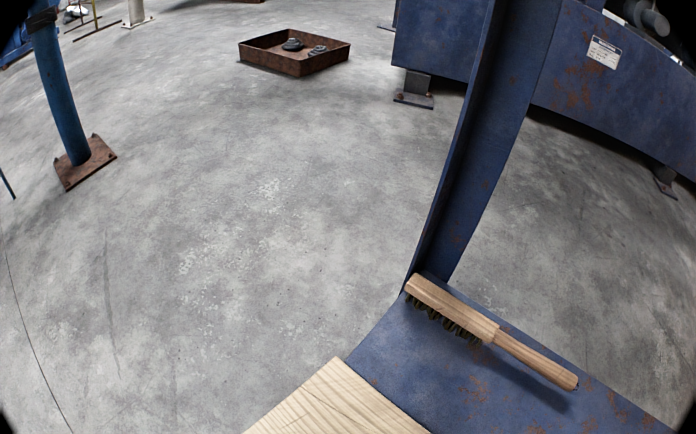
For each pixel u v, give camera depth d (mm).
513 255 815
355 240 807
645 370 583
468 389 373
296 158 997
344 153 1030
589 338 656
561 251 839
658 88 926
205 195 869
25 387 440
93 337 566
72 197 828
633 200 1070
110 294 641
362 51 1697
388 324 429
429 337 419
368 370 386
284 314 666
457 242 425
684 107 908
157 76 1411
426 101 1302
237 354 599
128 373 534
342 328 657
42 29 537
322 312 677
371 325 666
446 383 378
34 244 694
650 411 503
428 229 390
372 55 1663
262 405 539
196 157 975
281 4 2561
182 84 1333
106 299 631
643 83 950
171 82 1353
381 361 394
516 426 337
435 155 1069
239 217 826
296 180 931
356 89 1345
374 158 1026
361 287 723
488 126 310
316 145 1048
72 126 814
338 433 327
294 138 1067
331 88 1334
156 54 1652
